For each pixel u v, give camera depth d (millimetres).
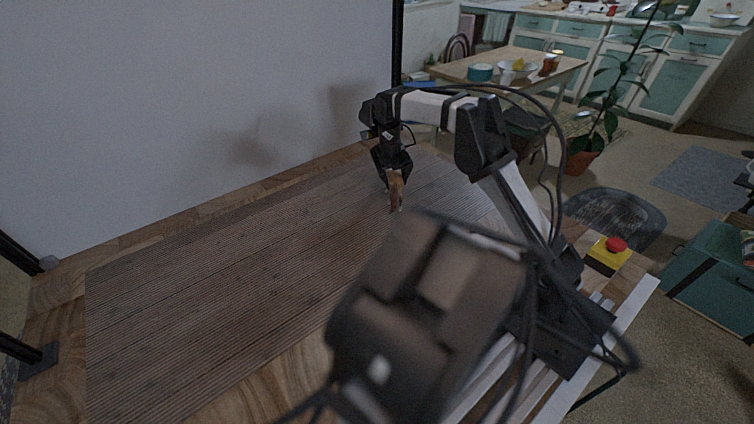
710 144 2673
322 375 572
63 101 662
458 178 1031
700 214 2018
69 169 731
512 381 551
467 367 157
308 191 1009
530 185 2329
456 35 2426
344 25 957
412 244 202
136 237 876
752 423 1156
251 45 827
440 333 169
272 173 1087
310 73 973
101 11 625
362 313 189
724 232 1436
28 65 604
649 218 2001
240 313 675
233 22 774
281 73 917
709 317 1440
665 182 2288
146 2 658
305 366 585
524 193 522
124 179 813
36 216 740
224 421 521
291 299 697
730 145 2648
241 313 675
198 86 802
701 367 1311
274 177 1082
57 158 706
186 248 833
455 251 219
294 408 217
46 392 568
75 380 582
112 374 587
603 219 2011
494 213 893
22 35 579
